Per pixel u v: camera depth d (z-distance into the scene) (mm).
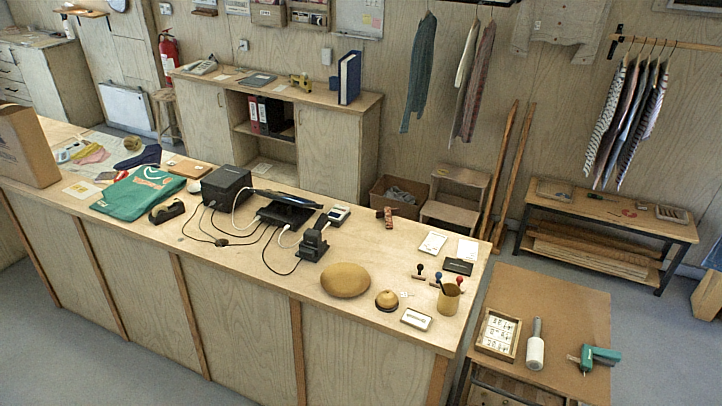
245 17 3585
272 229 1930
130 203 2047
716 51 2194
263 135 3684
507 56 2898
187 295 1996
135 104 4419
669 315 2832
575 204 2944
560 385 1428
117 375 2392
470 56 2733
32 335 2594
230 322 1976
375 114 3386
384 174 3713
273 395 2162
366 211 2057
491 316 1643
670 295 2978
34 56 4312
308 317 1703
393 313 1554
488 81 3031
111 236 2036
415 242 1879
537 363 1448
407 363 1589
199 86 3671
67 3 4046
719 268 2412
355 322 1595
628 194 3020
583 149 2994
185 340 2265
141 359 2477
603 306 1713
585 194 3048
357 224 1973
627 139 2461
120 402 2266
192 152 4132
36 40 4400
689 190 2846
